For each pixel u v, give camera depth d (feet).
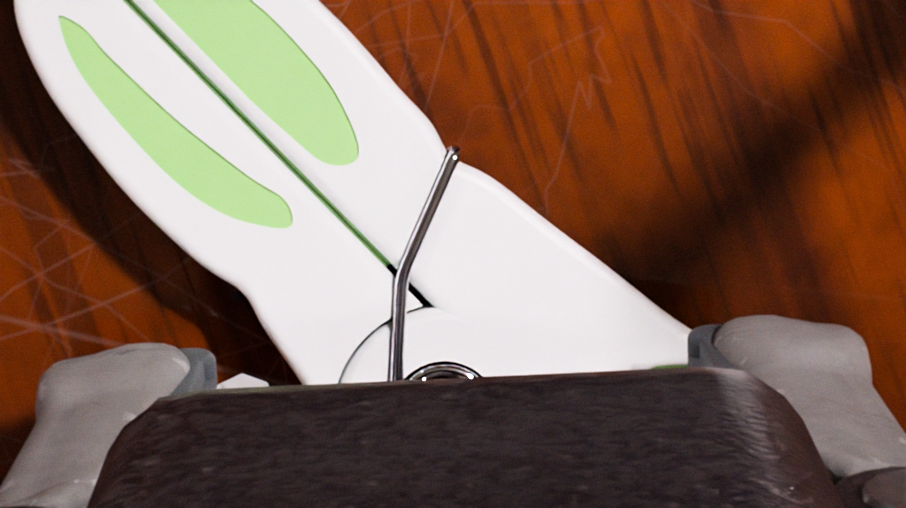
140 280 0.642
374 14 0.645
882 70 0.658
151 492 0.214
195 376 0.559
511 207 0.613
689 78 0.653
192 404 0.237
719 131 0.655
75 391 0.546
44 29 0.601
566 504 0.206
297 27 0.606
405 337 0.610
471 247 0.613
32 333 0.640
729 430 0.222
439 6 0.646
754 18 0.654
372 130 0.609
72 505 0.479
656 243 0.655
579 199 0.652
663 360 0.619
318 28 0.607
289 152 0.608
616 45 0.651
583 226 0.652
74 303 0.641
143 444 0.228
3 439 0.641
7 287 0.639
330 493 0.211
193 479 0.216
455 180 0.612
